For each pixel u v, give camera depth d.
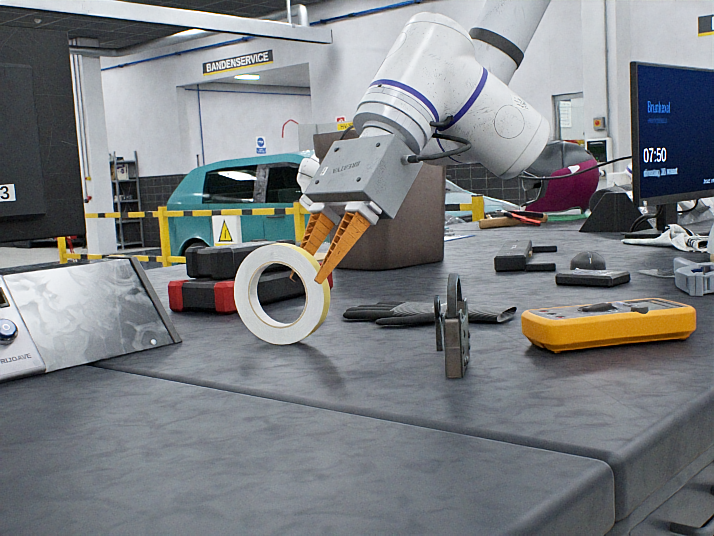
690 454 0.667
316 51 13.322
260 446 0.633
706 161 2.149
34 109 1.284
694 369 0.785
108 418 0.735
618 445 0.589
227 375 0.872
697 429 0.678
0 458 0.641
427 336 1.014
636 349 0.881
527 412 0.680
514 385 0.766
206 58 15.014
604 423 0.640
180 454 0.626
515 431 0.633
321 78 13.324
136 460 0.618
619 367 0.809
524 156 1.105
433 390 0.765
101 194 15.374
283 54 13.791
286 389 0.800
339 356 0.931
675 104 2.017
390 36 12.360
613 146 8.892
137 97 16.448
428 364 0.868
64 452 0.647
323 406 0.744
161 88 15.936
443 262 1.807
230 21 11.192
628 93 9.008
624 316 0.885
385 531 0.470
